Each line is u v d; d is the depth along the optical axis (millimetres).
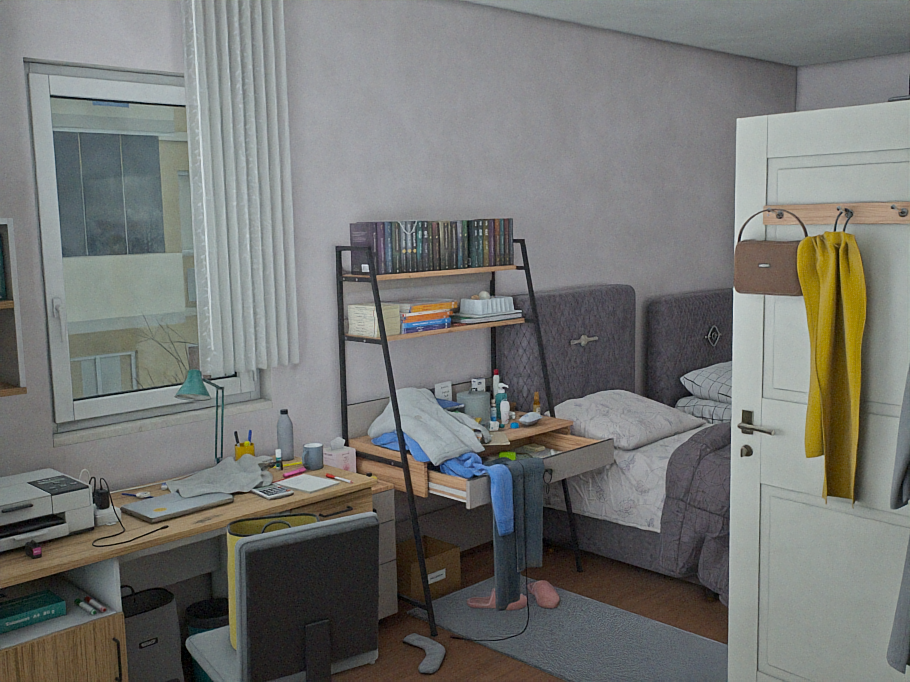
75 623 2910
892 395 2738
